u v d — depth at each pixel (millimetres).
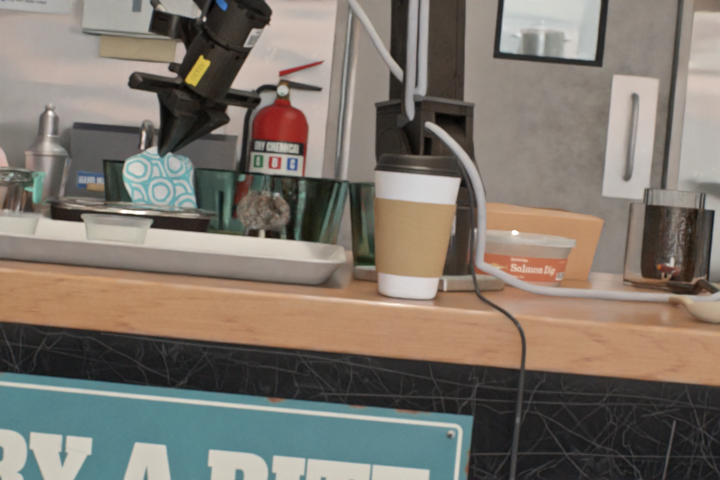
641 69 3795
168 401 1070
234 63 1487
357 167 3827
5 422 1075
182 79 1498
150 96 3791
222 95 1511
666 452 1062
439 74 1230
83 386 1072
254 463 1070
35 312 1051
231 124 3788
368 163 3826
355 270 1231
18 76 3799
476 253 1206
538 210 1499
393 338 1044
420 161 1068
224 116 1540
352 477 1069
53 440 1074
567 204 3816
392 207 1074
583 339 1040
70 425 1073
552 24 7522
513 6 7524
